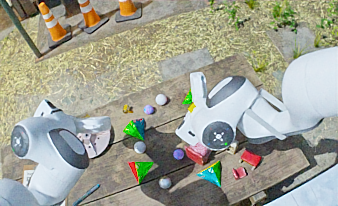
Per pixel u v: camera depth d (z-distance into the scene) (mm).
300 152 939
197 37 2401
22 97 2340
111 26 2631
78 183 994
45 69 2476
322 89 360
